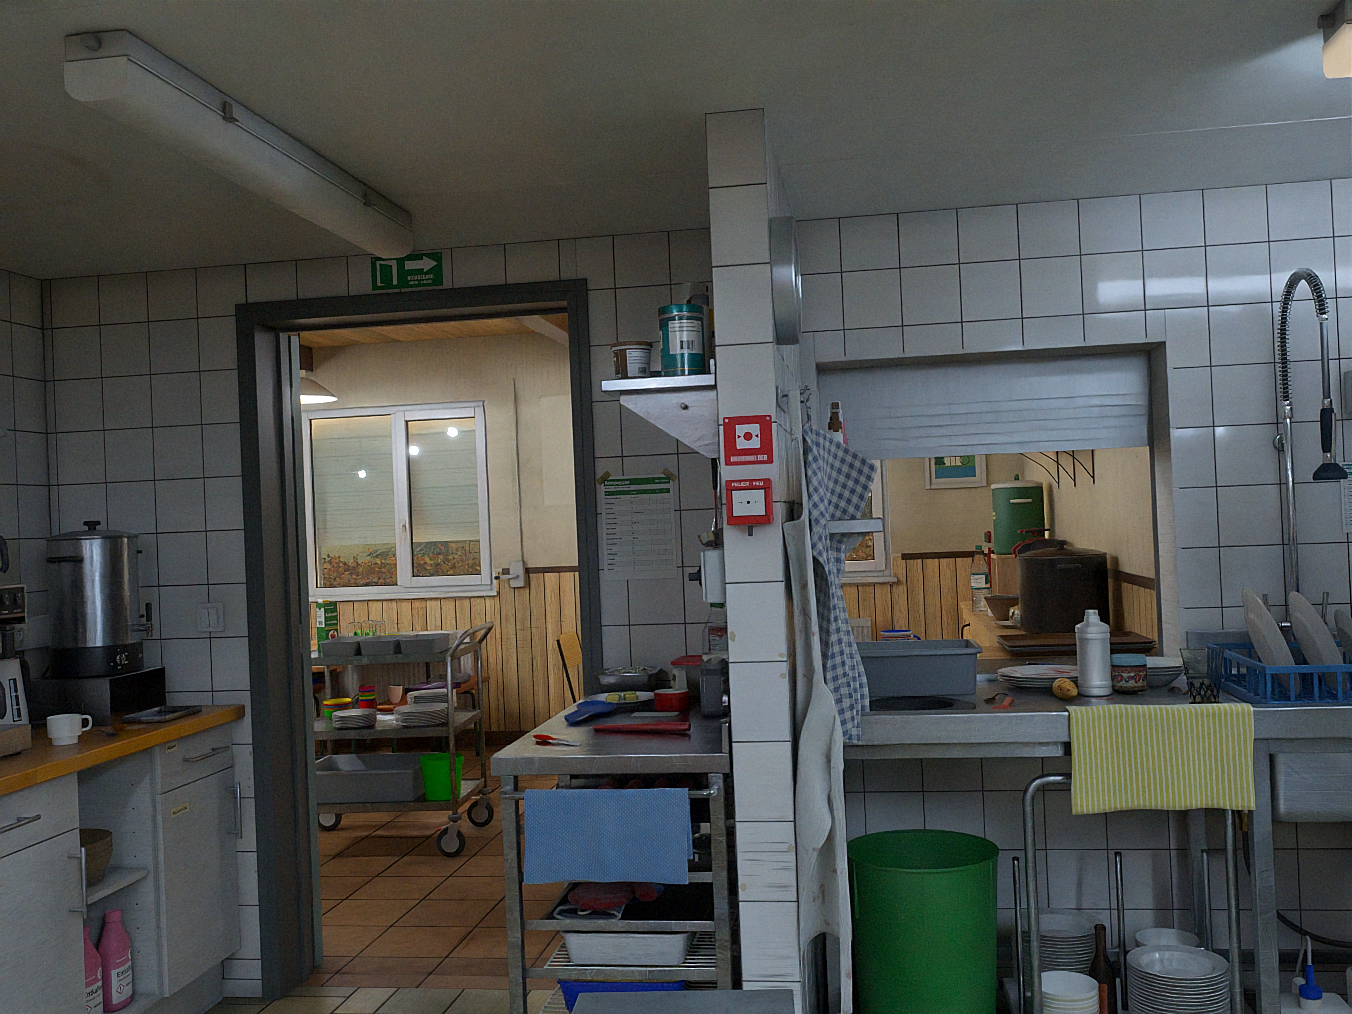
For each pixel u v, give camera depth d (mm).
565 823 2534
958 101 2563
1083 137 2852
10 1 1906
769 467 2547
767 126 2645
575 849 2532
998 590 6334
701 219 3476
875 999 2945
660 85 2395
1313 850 3327
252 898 3779
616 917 2708
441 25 2066
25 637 3668
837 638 2769
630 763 2576
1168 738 2709
